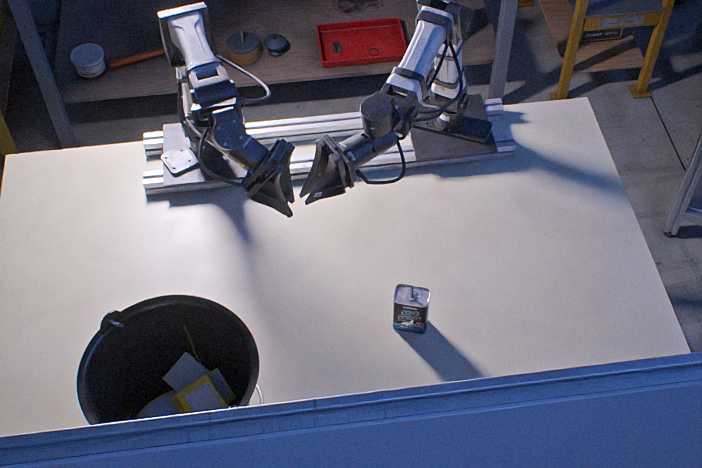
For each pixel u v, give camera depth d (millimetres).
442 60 1863
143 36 3426
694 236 3112
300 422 1148
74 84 3272
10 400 1859
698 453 1352
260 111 3493
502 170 2225
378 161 2198
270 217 2142
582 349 1920
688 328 2890
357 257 2070
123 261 2069
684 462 1371
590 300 1994
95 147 2283
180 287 2024
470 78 3594
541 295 2003
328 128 2269
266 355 1918
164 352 1769
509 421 1188
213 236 2110
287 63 3329
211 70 1691
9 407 1849
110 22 3477
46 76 3075
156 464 1154
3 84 3389
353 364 1903
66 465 1125
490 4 3868
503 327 1954
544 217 2135
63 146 3332
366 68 3309
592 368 1191
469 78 3594
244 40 3314
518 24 3788
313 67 3315
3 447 1133
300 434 1141
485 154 2235
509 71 3616
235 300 2002
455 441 1214
